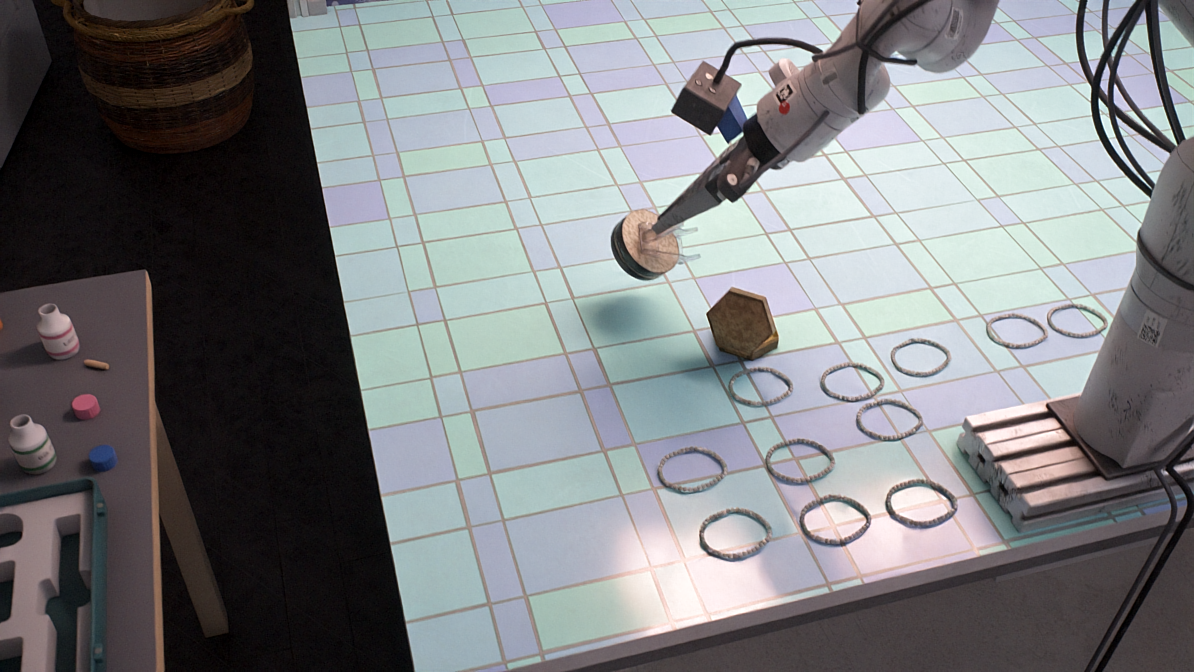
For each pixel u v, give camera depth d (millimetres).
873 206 1460
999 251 1395
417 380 1201
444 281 1326
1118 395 1039
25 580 1115
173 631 1992
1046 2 1922
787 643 1736
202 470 2271
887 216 1444
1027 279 1355
